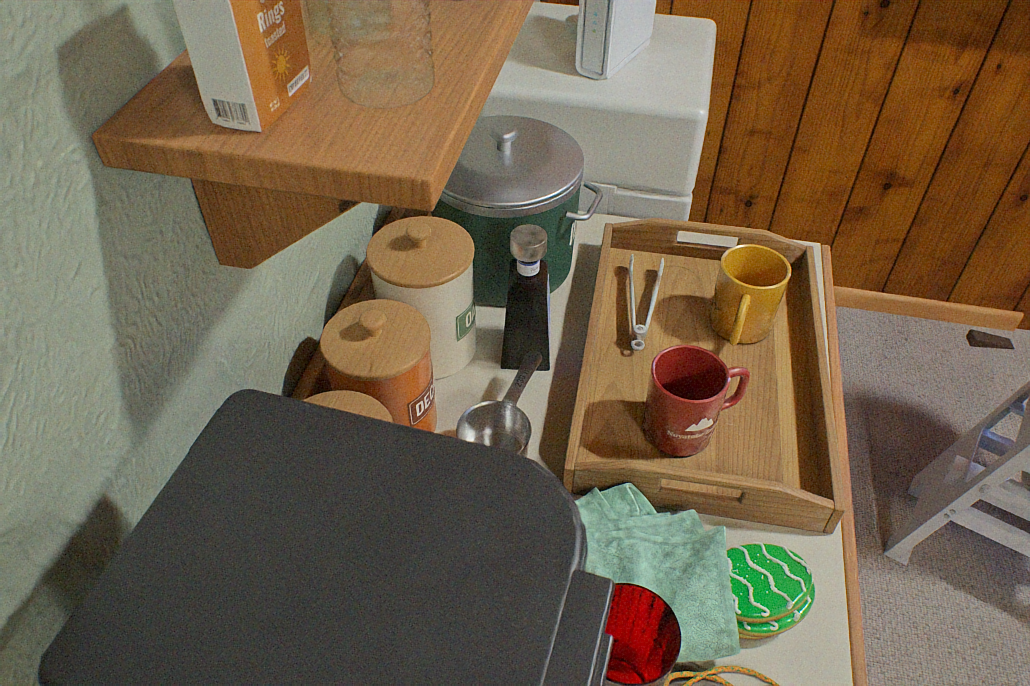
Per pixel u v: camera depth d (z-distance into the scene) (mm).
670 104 1139
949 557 1814
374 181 475
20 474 491
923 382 2181
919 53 1855
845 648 745
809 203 2187
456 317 915
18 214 457
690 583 730
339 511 454
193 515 451
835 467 833
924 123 1966
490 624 408
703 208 2270
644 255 1125
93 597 417
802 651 743
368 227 1019
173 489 463
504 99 1176
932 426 2075
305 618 410
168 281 611
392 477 470
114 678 388
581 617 411
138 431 603
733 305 968
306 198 601
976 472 1666
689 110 1133
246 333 744
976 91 1887
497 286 1033
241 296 724
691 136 1154
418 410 853
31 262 472
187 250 628
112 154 504
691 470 808
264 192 605
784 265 971
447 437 492
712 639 711
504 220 953
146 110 518
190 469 473
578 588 423
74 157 493
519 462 478
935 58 1855
